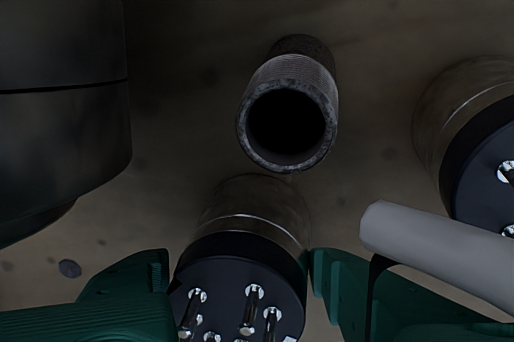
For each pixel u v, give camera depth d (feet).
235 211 0.310
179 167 0.377
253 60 0.325
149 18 0.321
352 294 0.243
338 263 0.278
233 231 0.286
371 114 0.333
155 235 0.416
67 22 0.170
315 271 0.313
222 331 0.292
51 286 0.467
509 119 0.204
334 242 0.393
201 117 0.352
